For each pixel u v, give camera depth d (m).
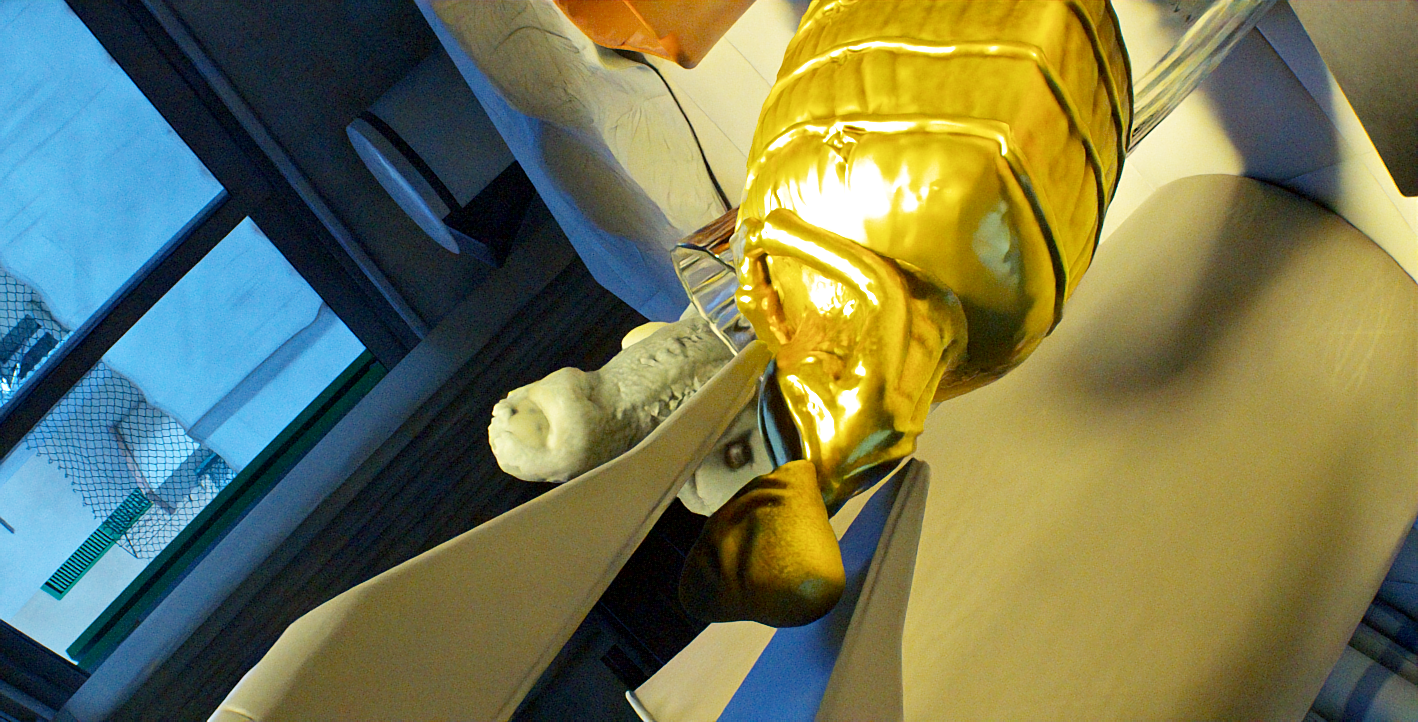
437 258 2.537
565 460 0.492
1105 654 0.332
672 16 0.486
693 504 0.574
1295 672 0.357
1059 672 0.329
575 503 0.129
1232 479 0.359
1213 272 0.406
